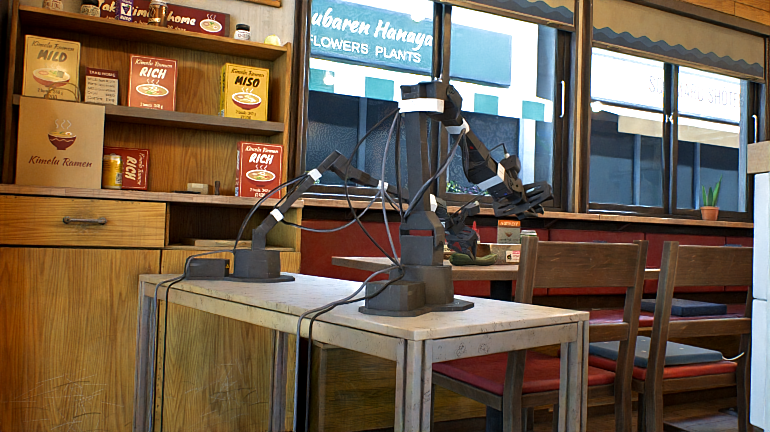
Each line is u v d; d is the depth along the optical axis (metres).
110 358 2.020
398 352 1.005
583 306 3.426
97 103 2.209
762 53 4.141
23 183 1.962
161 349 2.089
